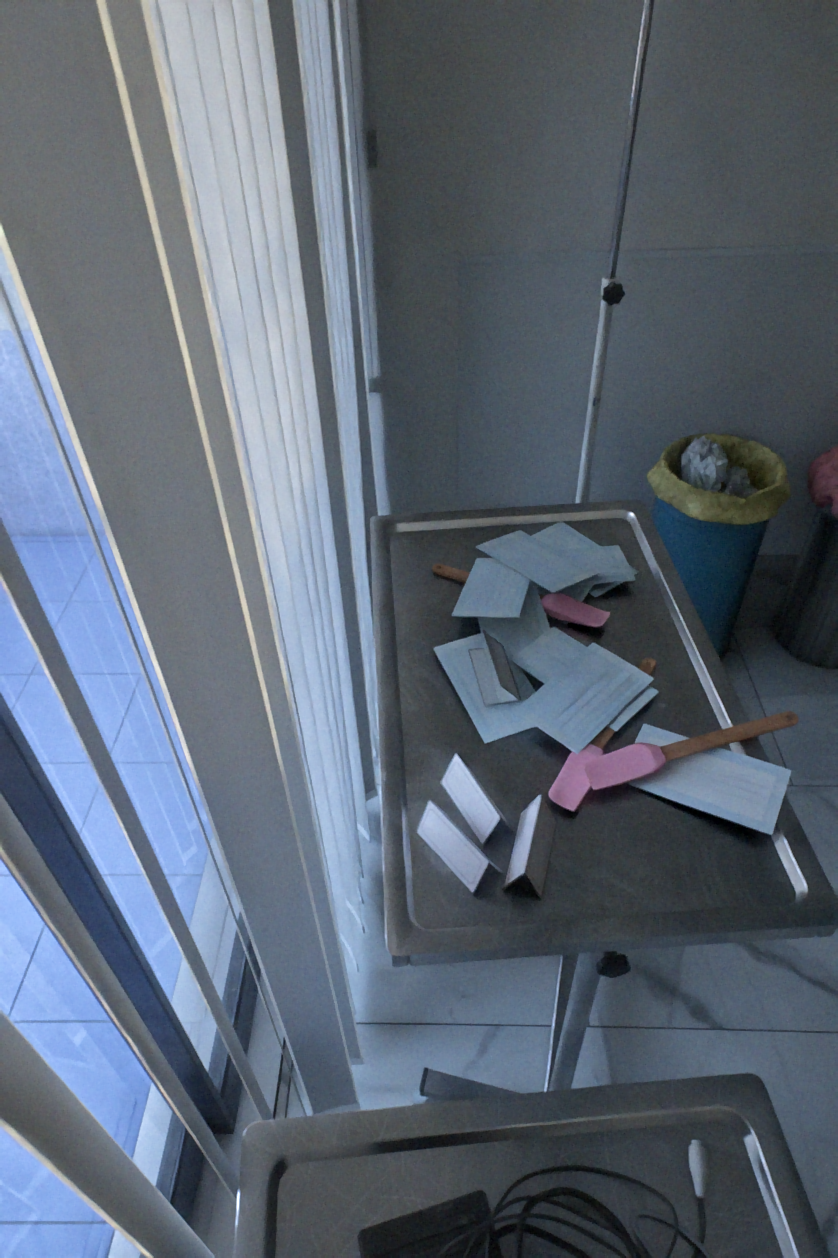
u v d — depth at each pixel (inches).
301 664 44.78
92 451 22.29
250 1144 28.13
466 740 40.55
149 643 27.12
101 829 80.27
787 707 89.91
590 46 69.26
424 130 73.55
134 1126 61.20
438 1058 64.29
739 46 69.15
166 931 72.27
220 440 25.99
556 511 53.94
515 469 96.89
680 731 40.62
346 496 57.52
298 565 44.35
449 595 48.81
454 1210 25.47
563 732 39.64
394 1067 63.90
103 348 20.63
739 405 90.79
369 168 75.68
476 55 69.81
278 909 40.19
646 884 34.56
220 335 28.45
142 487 23.40
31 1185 58.78
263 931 41.18
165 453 22.86
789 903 33.80
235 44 30.51
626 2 67.31
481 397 90.71
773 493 79.29
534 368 88.30
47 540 116.17
